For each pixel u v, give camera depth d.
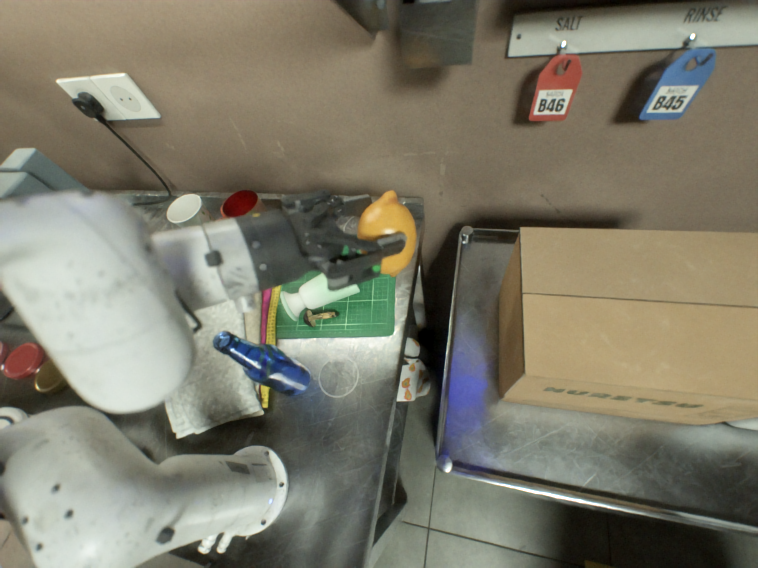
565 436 0.514
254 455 0.537
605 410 0.490
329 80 0.513
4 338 0.757
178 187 0.841
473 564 1.107
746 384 0.337
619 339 0.378
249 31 0.468
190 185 0.824
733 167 0.513
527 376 0.386
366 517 0.482
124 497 0.266
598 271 0.420
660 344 0.368
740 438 0.476
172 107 0.615
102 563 0.246
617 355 0.371
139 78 0.571
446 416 0.555
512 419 0.537
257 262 0.289
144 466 0.300
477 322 0.622
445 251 0.876
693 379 0.347
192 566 1.235
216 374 0.565
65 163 0.837
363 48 0.461
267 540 0.489
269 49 0.486
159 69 0.548
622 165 0.549
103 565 0.247
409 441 1.314
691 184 0.555
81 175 0.873
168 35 0.494
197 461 0.377
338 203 0.379
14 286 0.162
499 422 0.538
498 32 0.414
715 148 0.492
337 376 0.587
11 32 0.534
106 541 0.247
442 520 1.177
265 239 0.291
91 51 0.540
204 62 0.523
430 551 1.142
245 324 0.611
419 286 0.932
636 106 0.461
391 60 0.469
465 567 1.106
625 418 0.511
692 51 0.355
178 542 0.333
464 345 0.606
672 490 0.462
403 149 0.605
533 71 0.447
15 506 0.256
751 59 0.387
